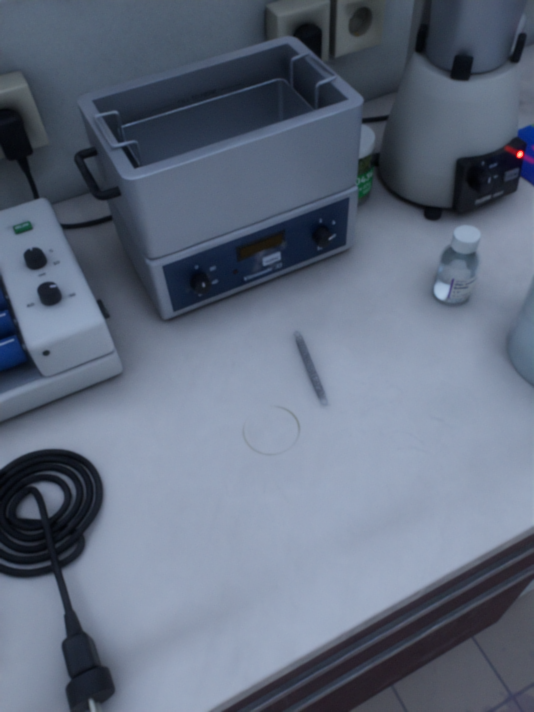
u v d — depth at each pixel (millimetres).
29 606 566
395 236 843
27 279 677
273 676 533
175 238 670
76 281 672
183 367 723
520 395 681
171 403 693
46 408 696
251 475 635
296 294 786
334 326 751
